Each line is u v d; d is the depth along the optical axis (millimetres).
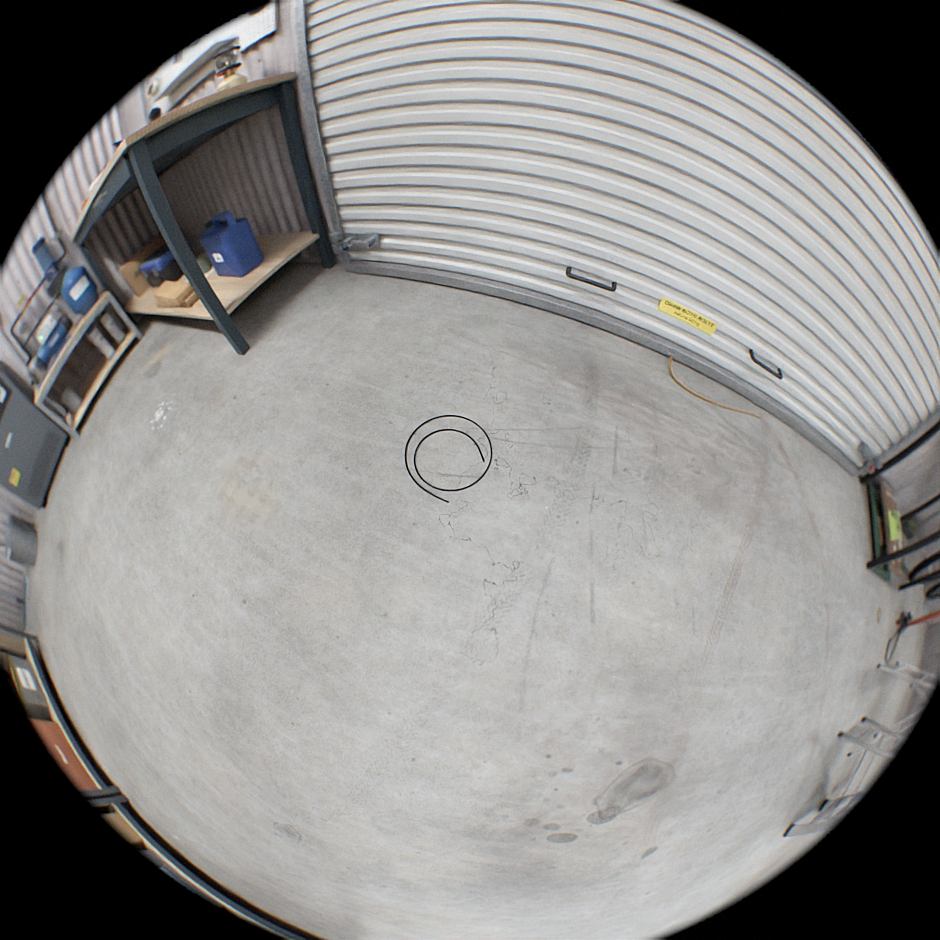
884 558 436
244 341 831
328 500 658
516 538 634
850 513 642
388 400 770
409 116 451
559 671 521
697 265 588
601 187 523
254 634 522
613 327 866
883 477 611
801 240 324
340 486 672
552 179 557
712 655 510
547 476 692
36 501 461
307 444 715
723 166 312
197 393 793
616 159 437
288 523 632
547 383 801
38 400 381
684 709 460
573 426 748
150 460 686
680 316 747
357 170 644
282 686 480
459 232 798
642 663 519
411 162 595
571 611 572
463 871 276
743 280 538
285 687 480
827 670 410
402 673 516
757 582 575
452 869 280
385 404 764
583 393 792
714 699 460
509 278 894
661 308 758
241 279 789
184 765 306
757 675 467
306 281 1026
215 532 611
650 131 329
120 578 516
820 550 594
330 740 438
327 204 755
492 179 604
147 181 203
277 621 540
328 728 450
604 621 561
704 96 164
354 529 633
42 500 513
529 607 576
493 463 703
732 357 767
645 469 704
